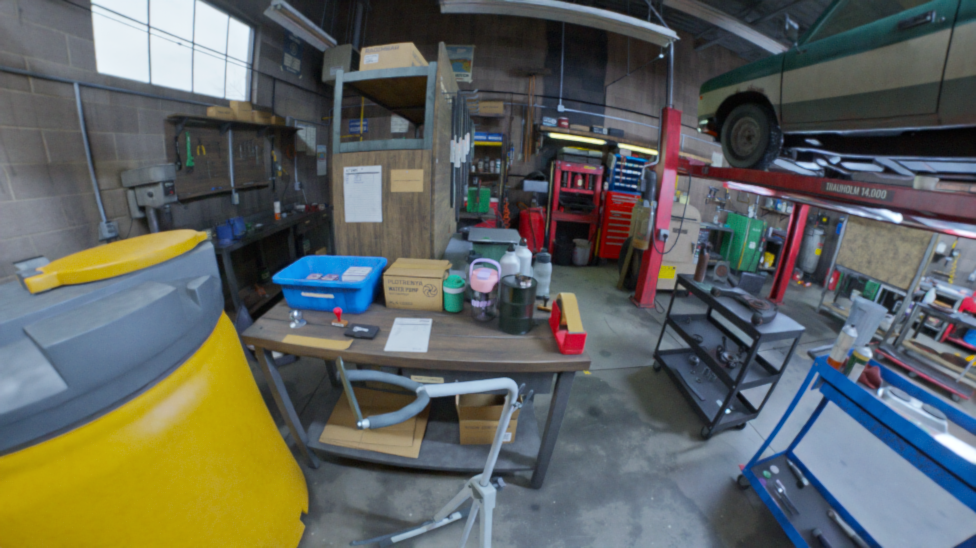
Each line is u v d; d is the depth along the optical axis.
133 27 0.872
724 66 3.910
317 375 1.875
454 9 2.158
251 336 0.859
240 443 0.639
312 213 3.172
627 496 1.147
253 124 2.307
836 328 2.654
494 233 1.570
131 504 0.299
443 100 1.281
